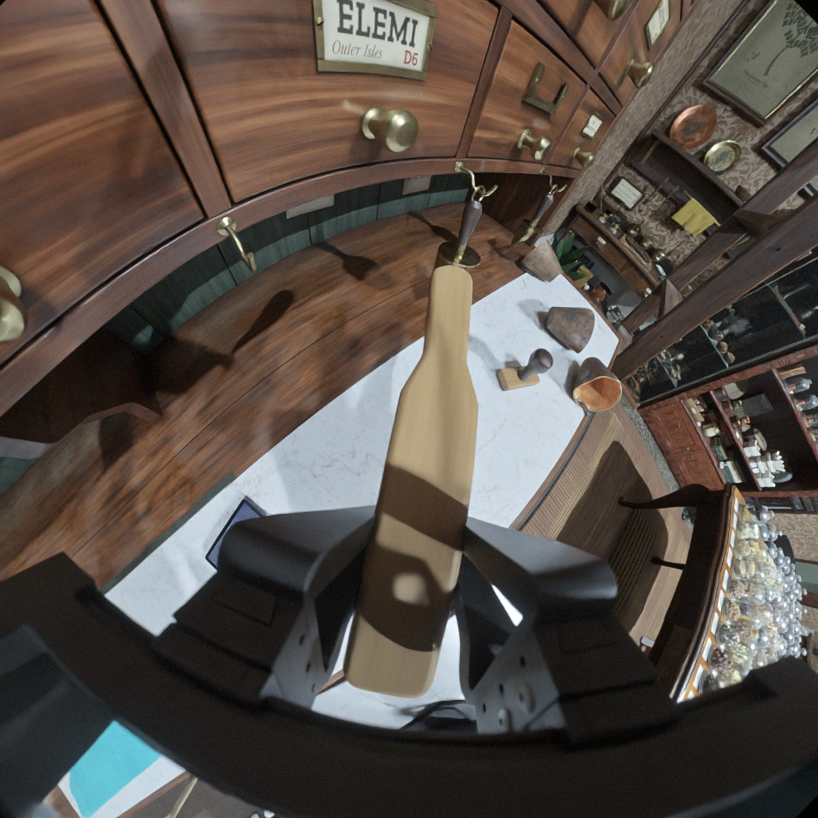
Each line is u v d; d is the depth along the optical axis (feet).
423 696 0.717
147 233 0.204
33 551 0.445
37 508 0.504
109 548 0.563
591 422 4.653
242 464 0.808
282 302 1.037
